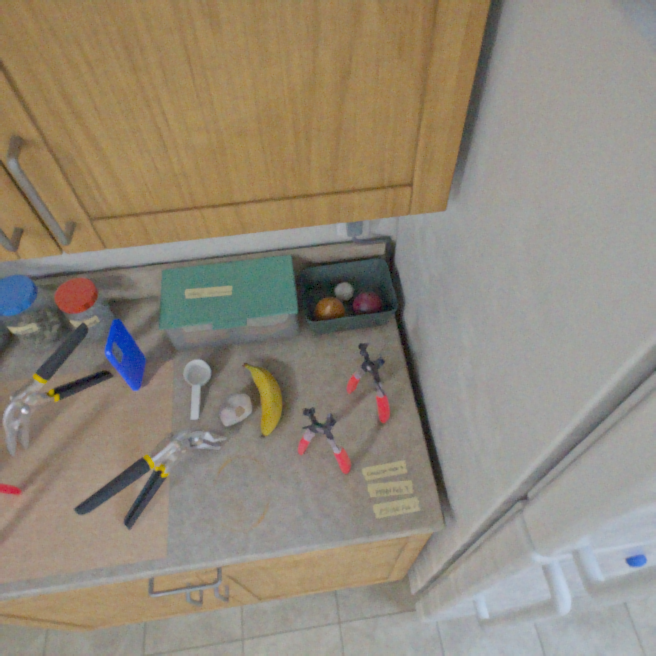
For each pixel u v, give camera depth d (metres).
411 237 0.987
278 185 0.604
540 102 0.440
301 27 0.460
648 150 0.318
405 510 0.925
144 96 0.492
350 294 1.166
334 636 1.602
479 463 0.741
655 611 1.628
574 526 0.479
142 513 0.928
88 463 0.980
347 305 1.172
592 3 0.353
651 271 0.329
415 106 0.543
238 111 0.518
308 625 1.619
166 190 0.587
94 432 1.014
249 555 0.889
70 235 0.586
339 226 1.090
